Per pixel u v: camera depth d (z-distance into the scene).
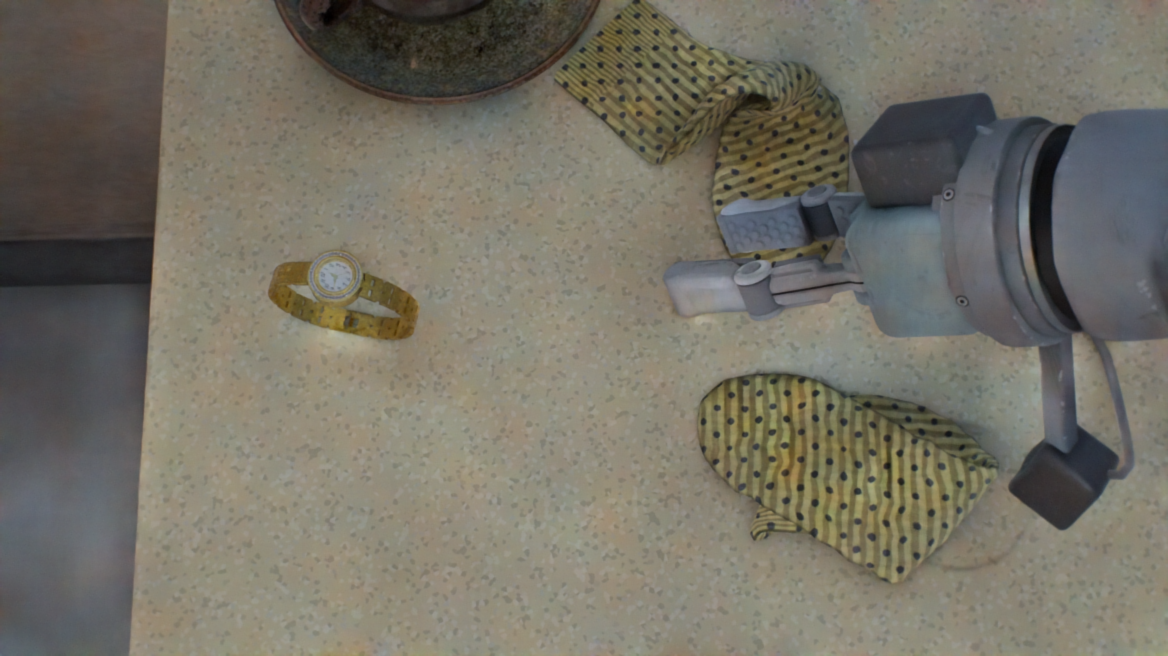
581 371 0.760
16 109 1.241
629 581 0.728
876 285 0.530
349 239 0.780
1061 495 0.555
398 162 0.794
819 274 0.546
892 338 0.767
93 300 1.555
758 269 0.557
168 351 0.760
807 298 0.552
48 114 1.250
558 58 0.795
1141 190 0.480
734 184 0.787
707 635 0.720
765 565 0.731
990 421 0.755
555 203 0.788
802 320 0.770
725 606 0.725
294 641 0.717
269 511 0.736
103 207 1.408
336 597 0.724
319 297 0.708
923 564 0.732
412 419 0.751
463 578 0.727
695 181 0.792
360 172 0.792
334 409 0.752
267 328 0.765
